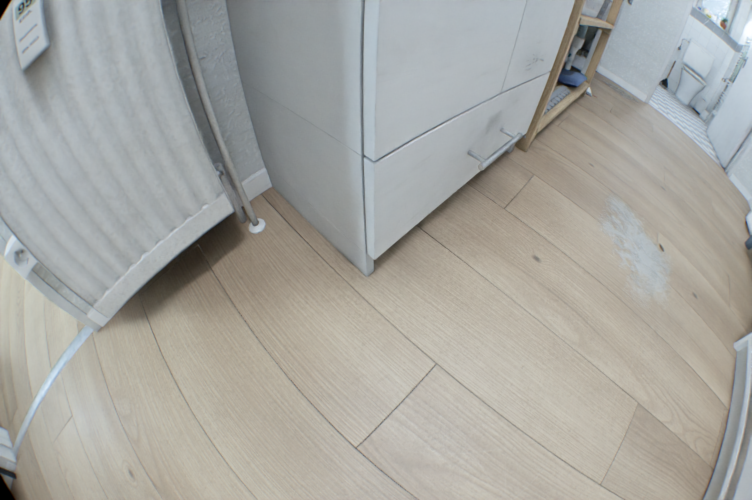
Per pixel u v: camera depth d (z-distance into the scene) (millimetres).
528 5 308
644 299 563
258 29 283
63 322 349
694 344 493
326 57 242
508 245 613
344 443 374
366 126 274
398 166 346
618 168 868
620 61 1474
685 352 481
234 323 458
